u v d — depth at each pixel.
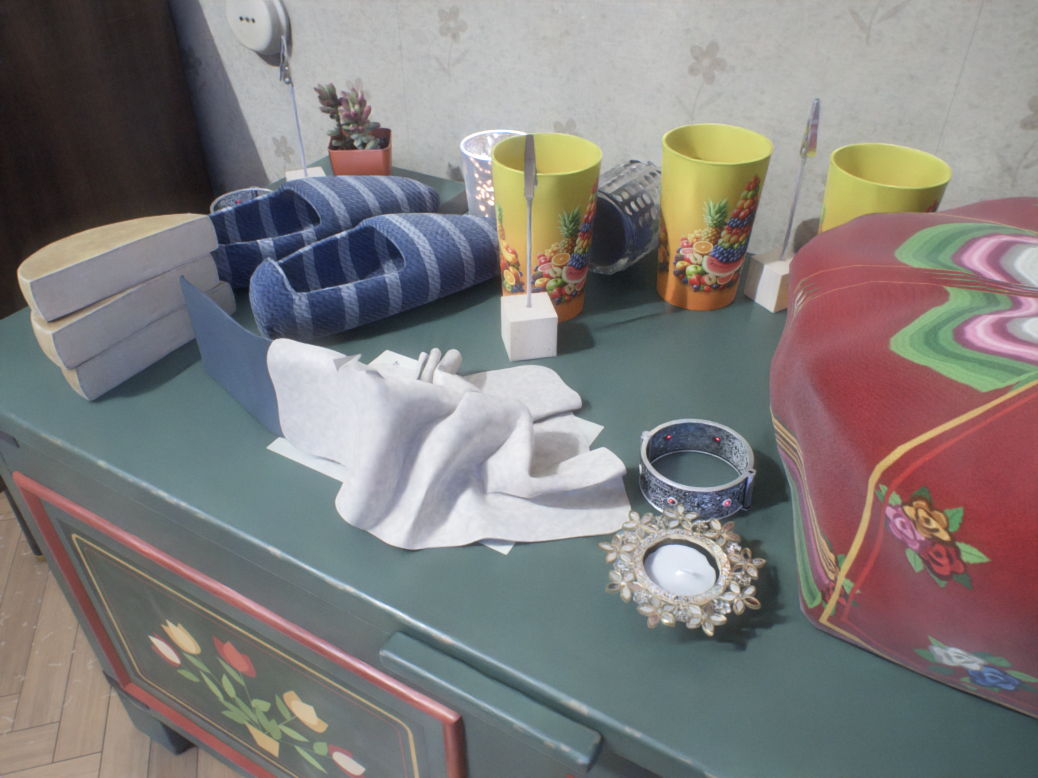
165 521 0.550
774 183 0.737
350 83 0.919
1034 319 0.383
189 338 0.620
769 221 0.758
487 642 0.408
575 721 0.384
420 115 0.894
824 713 0.377
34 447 0.555
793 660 0.400
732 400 0.563
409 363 0.597
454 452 0.464
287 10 0.909
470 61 0.827
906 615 0.361
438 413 0.479
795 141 0.708
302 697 0.594
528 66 0.798
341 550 0.456
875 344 0.384
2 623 1.015
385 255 0.692
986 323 0.381
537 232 0.586
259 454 0.519
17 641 0.994
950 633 0.341
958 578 0.321
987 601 0.315
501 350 0.611
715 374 0.587
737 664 0.398
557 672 0.395
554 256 0.599
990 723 0.373
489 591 0.433
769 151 0.589
